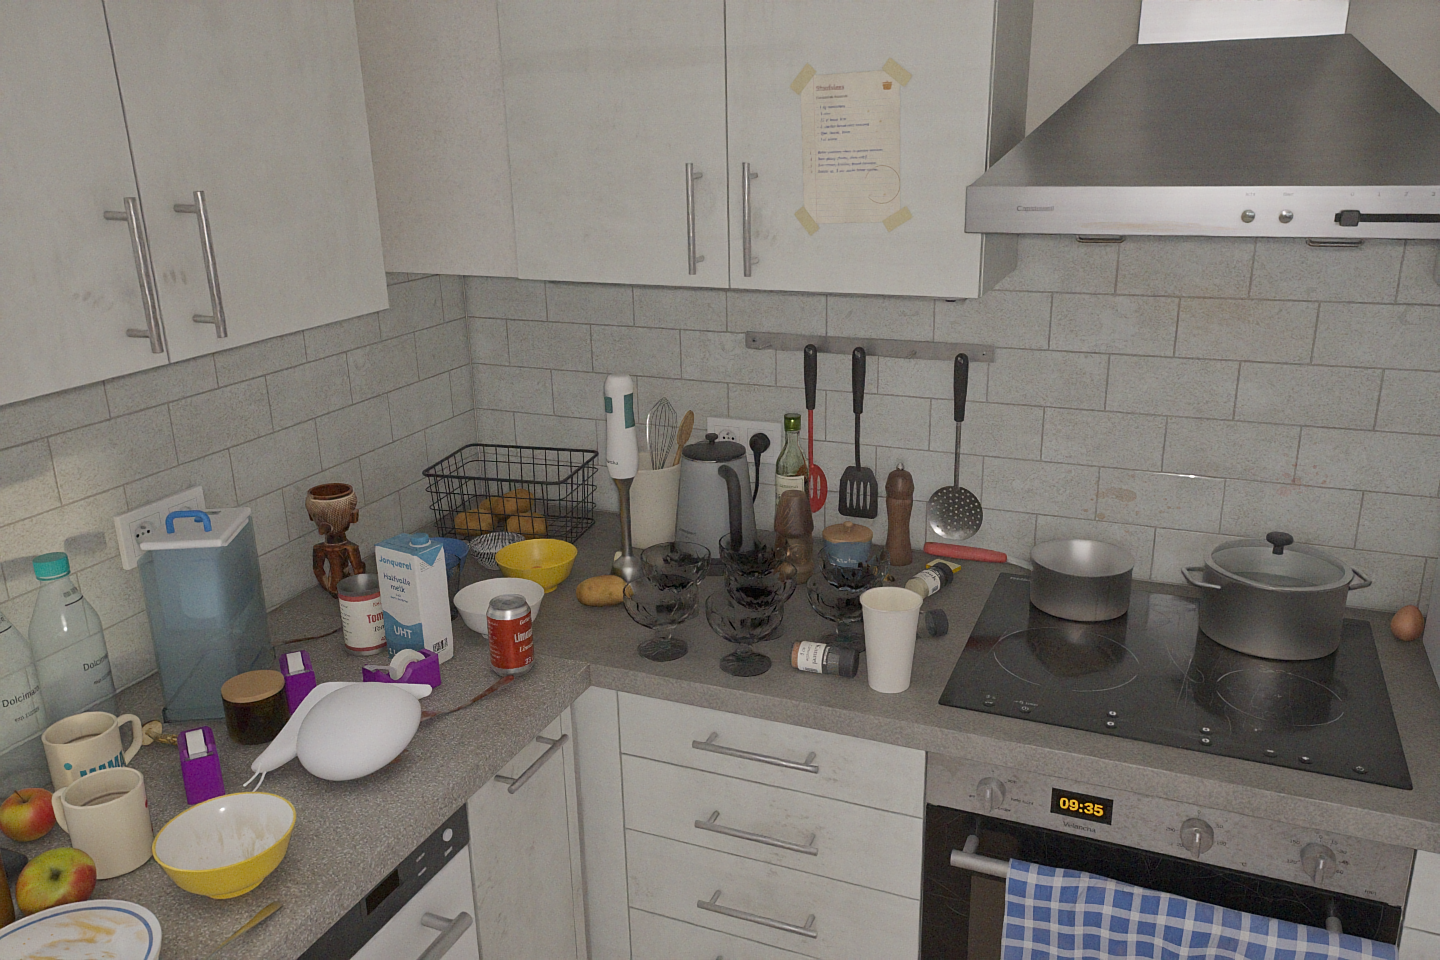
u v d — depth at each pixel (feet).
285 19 4.793
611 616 6.357
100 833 4.212
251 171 4.704
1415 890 4.699
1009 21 5.437
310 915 4.077
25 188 3.840
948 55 5.220
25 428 5.086
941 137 5.337
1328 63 4.784
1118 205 4.671
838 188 5.587
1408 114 4.496
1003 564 6.946
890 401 6.951
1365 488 6.073
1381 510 6.075
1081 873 5.095
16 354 3.867
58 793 4.354
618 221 6.112
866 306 6.835
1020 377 6.602
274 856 4.127
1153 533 6.570
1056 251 6.322
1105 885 5.033
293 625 6.344
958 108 5.270
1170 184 4.591
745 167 5.600
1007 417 6.700
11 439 5.032
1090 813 5.152
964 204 5.385
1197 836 4.873
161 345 4.215
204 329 4.566
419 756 5.027
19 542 5.116
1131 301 6.247
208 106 4.479
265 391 6.343
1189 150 4.681
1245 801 4.701
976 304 6.577
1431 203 4.260
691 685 5.620
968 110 5.256
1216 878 5.016
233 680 5.213
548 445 8.034
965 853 5.283
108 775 4.415
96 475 5.432
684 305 7.301
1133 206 4.650
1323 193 4.382
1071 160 4.822
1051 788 5.197
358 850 4.402
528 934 5.809
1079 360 6.445
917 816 5.519
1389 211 4.317
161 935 3.803
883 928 5.791
